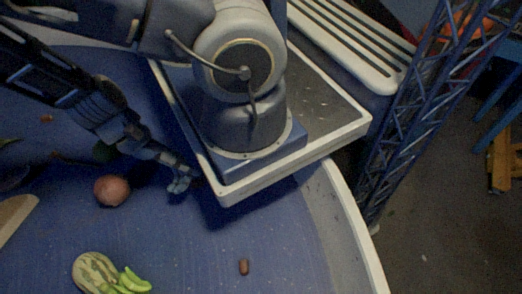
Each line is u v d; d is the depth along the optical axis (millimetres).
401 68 516
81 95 415
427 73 510
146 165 711
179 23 271
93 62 984
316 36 587
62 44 1054
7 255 581
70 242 595
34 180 692
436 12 367
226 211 630
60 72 374
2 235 589
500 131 1490
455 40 363
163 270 556
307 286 533
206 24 280
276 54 316
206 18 276
